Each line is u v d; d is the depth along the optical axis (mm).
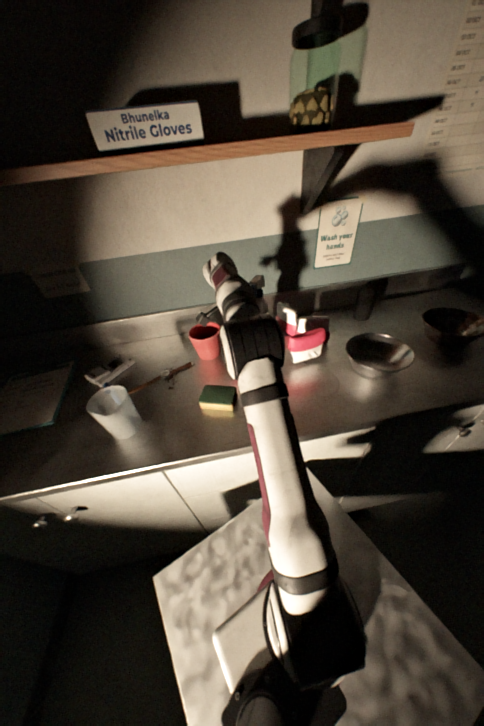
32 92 516
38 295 783
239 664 298
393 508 1211
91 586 1088
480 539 1087
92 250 726
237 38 516
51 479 531
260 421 240
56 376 803
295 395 650
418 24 546
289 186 706
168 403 671
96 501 634
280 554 218
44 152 577
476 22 558
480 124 686
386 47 561
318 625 218
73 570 991
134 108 440
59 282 767
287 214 753
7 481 537
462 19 552
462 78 617
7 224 653
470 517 1153
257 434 242
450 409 592
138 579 1092
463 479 1101
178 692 846
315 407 613
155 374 771
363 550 516
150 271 794
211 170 652
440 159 725
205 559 529
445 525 1138
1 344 849
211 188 677
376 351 733
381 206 785
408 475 931
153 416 640
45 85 513
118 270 775
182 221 717
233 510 853
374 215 799
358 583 478
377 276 944
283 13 505
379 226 825
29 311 811
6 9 449
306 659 208
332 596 220
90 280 780
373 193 756
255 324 252
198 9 484
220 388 651
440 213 832
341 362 733
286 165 672
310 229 793
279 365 257
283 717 256
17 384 790
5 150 564
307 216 766
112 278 788
